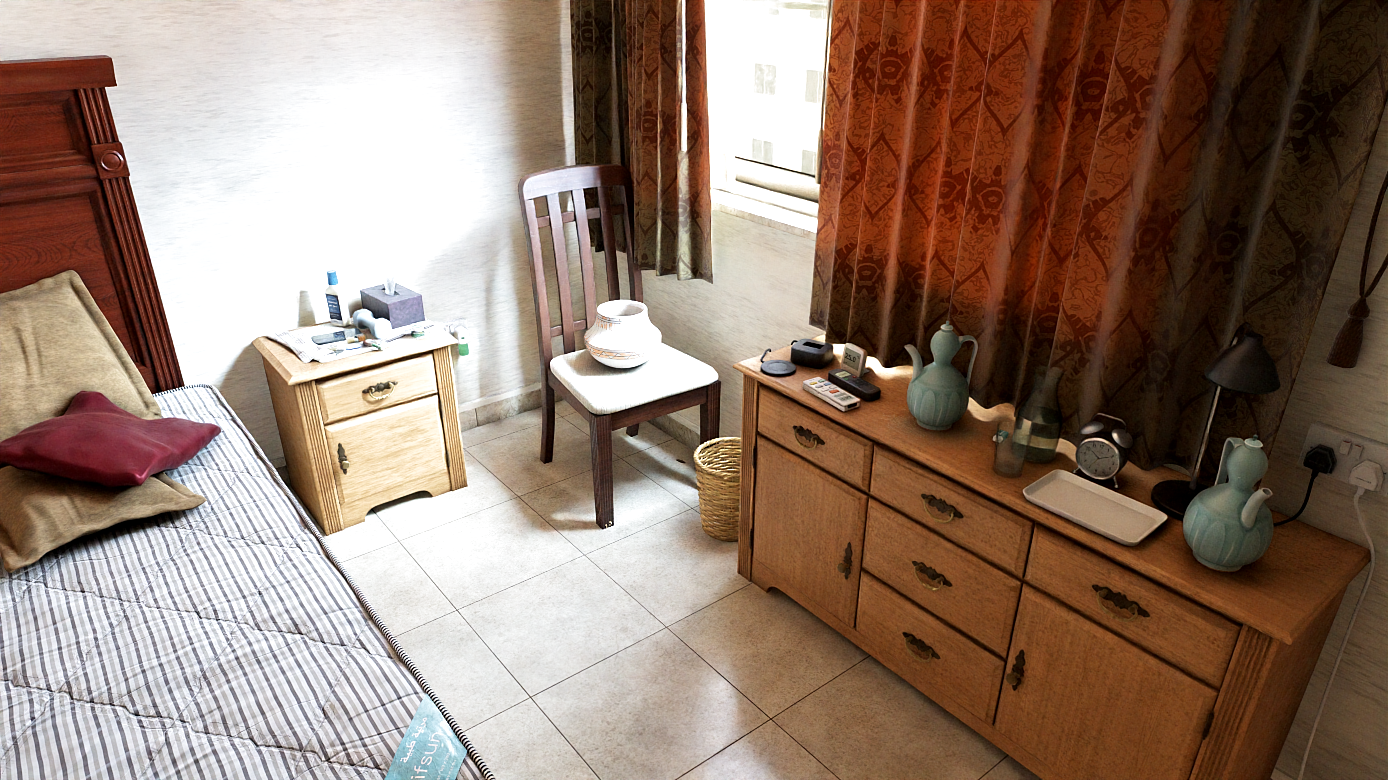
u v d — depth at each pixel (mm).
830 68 2284
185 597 1848
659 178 2861
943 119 2078
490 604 2596
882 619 2260
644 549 2841
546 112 3307
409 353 2836
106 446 2052
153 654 1688
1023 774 2060
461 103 3095
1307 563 1628
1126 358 1832
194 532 2058
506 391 3612
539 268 2959
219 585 1879
